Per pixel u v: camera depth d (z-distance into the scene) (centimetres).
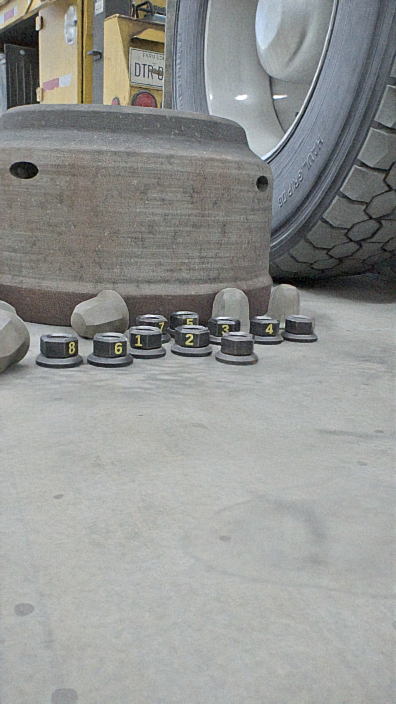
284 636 25.5
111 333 65.4
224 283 84.9
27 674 22.9
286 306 85.1
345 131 99.1
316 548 32.1
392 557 31.6
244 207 85.1
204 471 40.4
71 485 37.6
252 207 86.6
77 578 28.6
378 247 116.4
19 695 21.9
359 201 104.2
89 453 42.3
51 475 38.8
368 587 29.0
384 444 46.3
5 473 38.7
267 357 70.0
